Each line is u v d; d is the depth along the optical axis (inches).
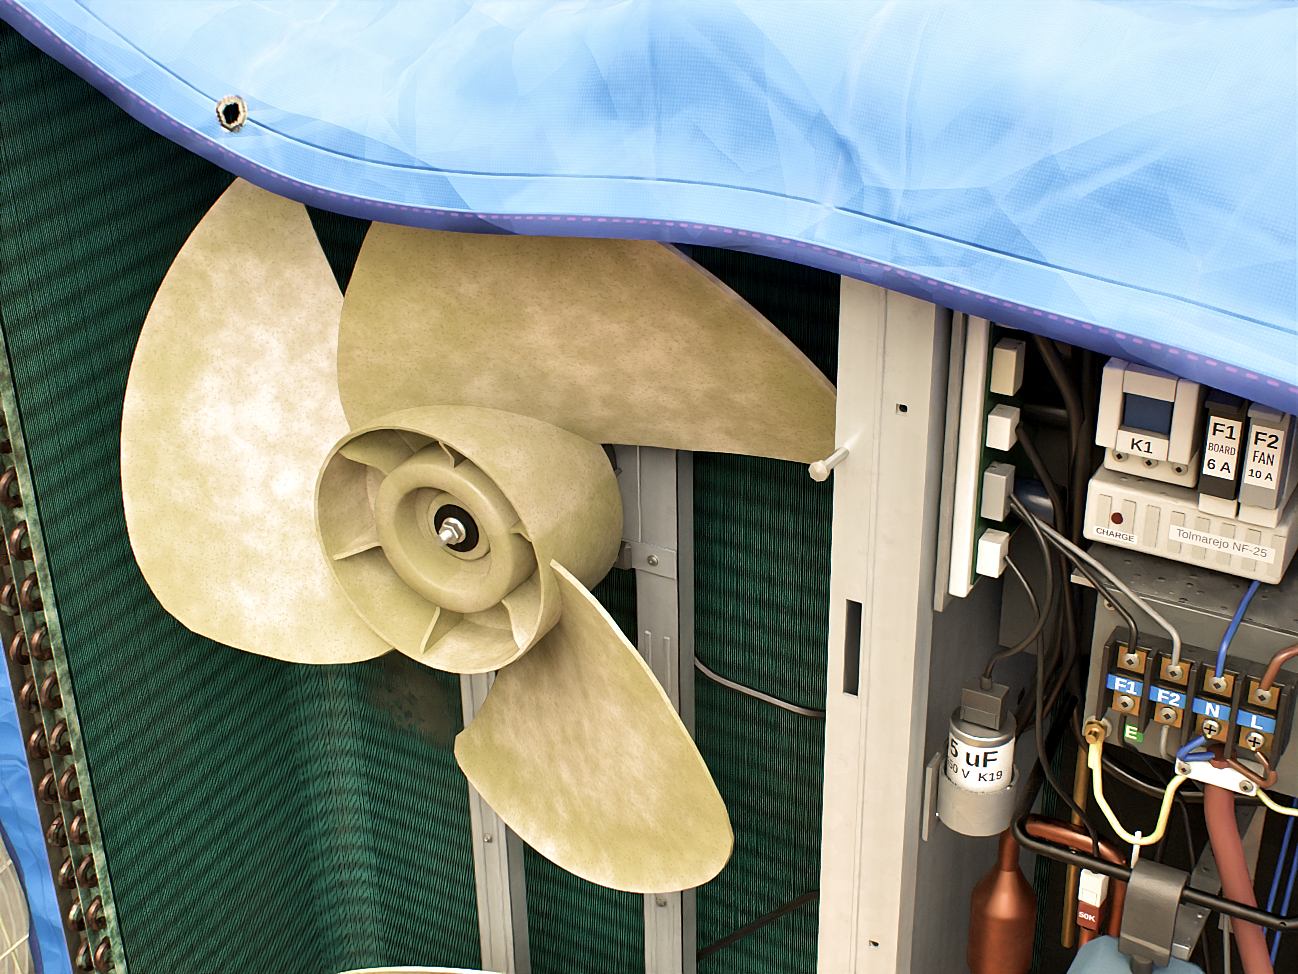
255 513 51.80
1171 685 36.74
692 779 46.44
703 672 54.50
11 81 48.31
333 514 49.38
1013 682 49.15
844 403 37.42
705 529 54.86
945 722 46.99
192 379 51.98
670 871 49.19
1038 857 54.11
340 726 66.35
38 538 52.69
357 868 69.38
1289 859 49.84
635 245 41.96
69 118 50.28
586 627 46.71
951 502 38.04
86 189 51.36
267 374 51.36
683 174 35.43
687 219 35.42
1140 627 37.25
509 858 60.37
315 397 51.08
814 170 34.24
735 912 61.14
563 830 53.00
